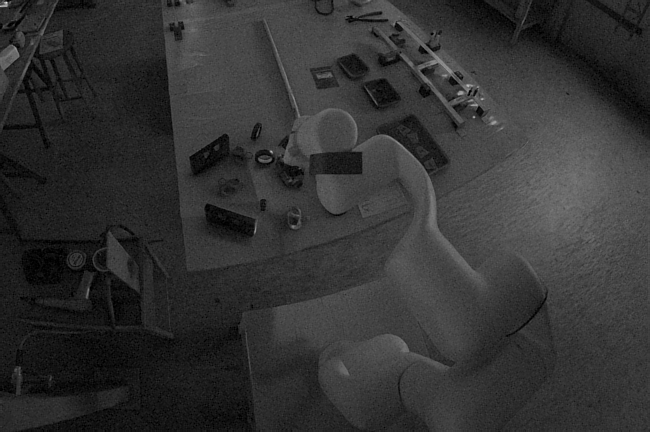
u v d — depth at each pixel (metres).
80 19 3.304
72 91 2.355
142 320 0.630
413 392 0.162
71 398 0.400
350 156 0.376
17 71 1.362
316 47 1.310
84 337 0.845
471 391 0.096
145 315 0.648
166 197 1.530
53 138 1.961
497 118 0.763
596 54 1.266
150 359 0.814
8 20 1.807
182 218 0.770
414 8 2.600
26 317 0.635
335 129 0.398
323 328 0.518
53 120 2.106
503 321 0.116
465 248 0.877
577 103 1.163
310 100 1.068
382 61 1.132
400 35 1.236
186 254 0.677
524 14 1.689
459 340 0.128
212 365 0.771
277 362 0.466
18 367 0.376
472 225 0.954
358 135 0.896
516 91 1.499
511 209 0.910
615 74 1.064
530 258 0.657
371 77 1.097
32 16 1.761
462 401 0.093
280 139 0.951
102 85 2.381
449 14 2.413
